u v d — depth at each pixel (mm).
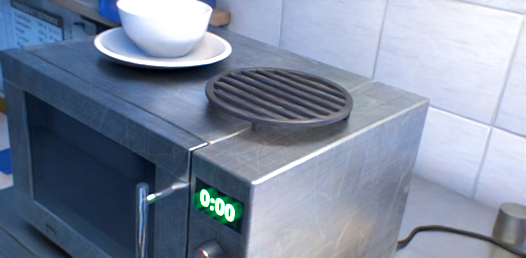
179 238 646
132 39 812
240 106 673
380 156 736
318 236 683
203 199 597
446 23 1068
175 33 787
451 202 1088
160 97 709
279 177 574
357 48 1204
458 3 1045
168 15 889
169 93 723
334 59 1249
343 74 852
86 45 859
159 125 637
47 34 1981
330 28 1235
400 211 856
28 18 2032
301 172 603
